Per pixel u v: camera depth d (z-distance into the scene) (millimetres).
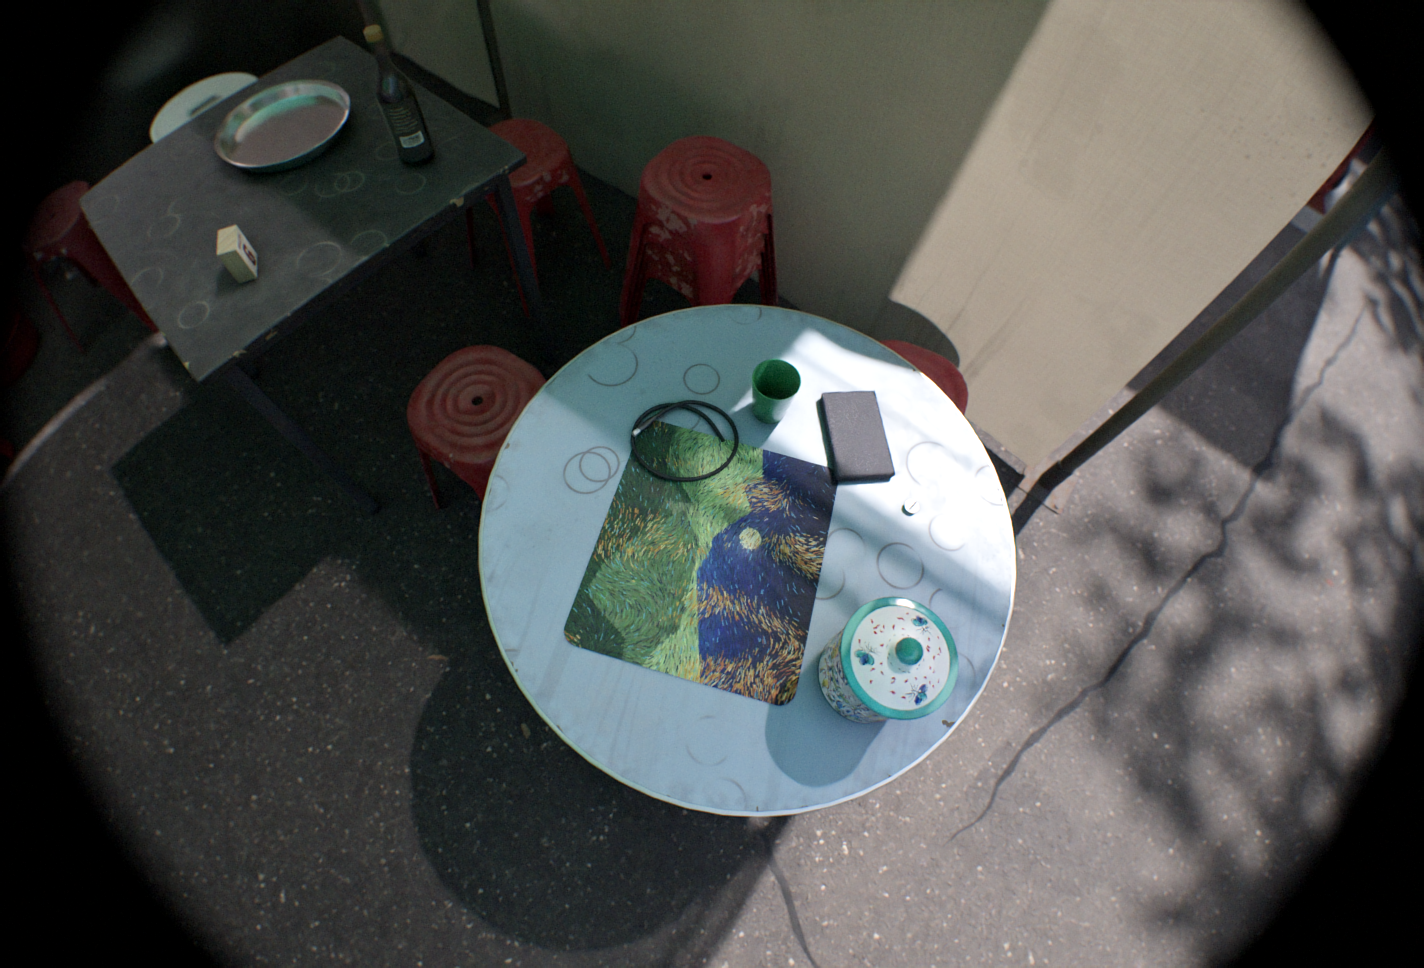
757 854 1355
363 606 1541
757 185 1418
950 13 1135
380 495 1680
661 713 803
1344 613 1701
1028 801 1434
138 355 1827
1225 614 1682
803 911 1305
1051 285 1382
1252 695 1576
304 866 1259
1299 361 2162
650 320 1091
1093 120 1090
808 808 761
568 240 2147
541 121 2261
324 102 1317
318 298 1082
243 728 1379
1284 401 2064
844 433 991
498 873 1297
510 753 1415
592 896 1292
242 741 1365
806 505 949
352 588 1559
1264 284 1055
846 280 1815
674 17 1551
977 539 944
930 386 1067
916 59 1247
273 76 1366
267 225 1141
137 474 1645
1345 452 1985
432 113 1316
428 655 1501
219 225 1136
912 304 1736
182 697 1392
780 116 1547
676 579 883
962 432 1030
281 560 1575
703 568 893
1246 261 1073
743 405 1024
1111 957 1270
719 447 984
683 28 1556
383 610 1541
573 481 942
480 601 1571
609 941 1253
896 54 1265
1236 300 2276
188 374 1808
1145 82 982
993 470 1000
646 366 1046
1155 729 1525
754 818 1389
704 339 1080
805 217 1746
